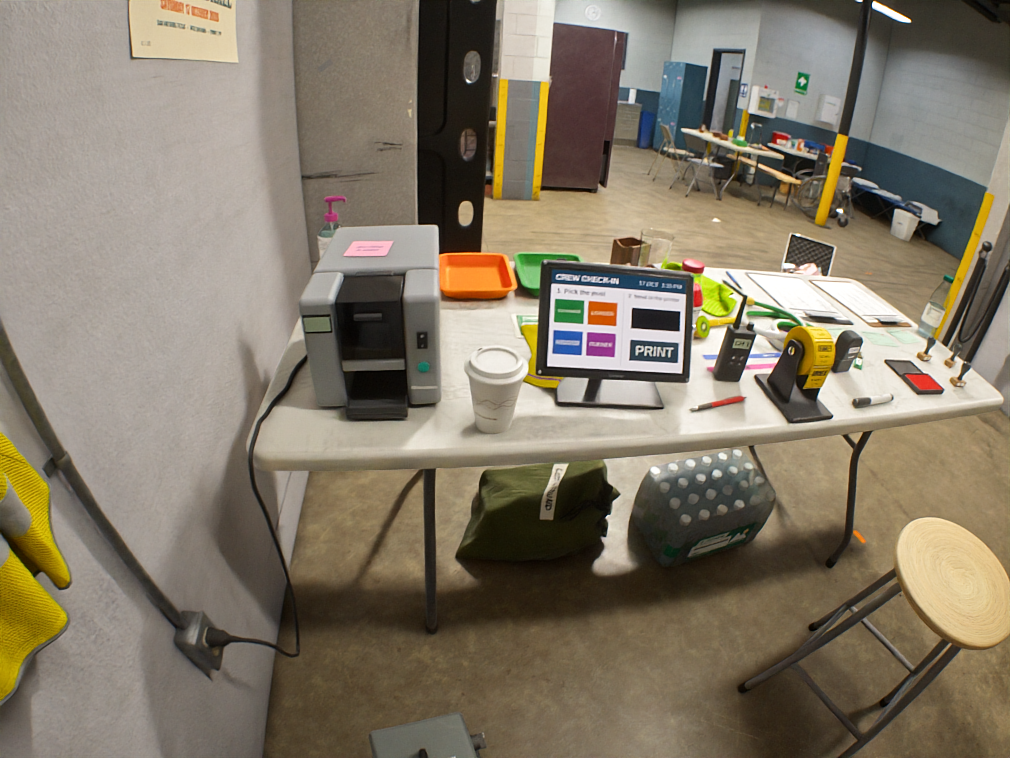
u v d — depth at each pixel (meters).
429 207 2.028
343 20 1.257
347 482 1.609
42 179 0.385
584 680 1.086
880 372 0.989
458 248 2.173
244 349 1.082
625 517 1.548
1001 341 2.135
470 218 4.126
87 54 0.411
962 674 0.944
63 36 0.356
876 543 1.418
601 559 1.408
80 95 0.420
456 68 1.630
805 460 1.790
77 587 0.428
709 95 7.374
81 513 0.463
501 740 0.951
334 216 1.130
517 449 0.741
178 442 0.745
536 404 0.830
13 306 0.361
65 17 0.348
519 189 4.668
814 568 1.353
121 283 0.577
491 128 6.286
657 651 1.152
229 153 0.930
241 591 0.941
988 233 2.057
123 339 0.587
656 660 1.129
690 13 7.380
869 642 1.105
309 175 1.537
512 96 4.129
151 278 0.661
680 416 0.821
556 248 3.598
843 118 4.509
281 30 1.145
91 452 0.499
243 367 1.074
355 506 1.525
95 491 0.499
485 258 1.305
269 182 1.217
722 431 0.791
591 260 3.436
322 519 1.468
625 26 8.016
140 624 0.546
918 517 1.504
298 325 1.012
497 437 0.757
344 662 1.085
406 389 0.819
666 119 8.152
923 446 1.865
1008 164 1.812
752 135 6.641
